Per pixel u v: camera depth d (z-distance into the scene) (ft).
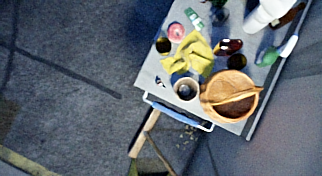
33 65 6.617
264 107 3.338
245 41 3.619
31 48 6.650
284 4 2.557
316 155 1.935
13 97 6.571
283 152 2.399
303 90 2.568
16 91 6.580
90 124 6.474
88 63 6.585
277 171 2.350
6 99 6.572
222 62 3.606
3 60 6.646
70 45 6.630
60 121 6.498
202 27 3.636
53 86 6.565
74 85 6.554
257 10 3.025
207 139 5.614
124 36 6.610
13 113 6.542
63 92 6.548
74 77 6.568
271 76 3.389
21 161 6.441
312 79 2.498
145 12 6.641
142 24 6.621
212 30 3.642
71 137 6.463
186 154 6.362
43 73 6.596
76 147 6.442
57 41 6.646
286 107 2.751
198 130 6.396
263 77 3.577
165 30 3.659
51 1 6.725
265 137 2.908
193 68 3.611
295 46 3.273
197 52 3.618
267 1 2.602
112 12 6.663
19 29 6.694
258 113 3.254
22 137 6.494
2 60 6.647
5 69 6.628
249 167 2.952
